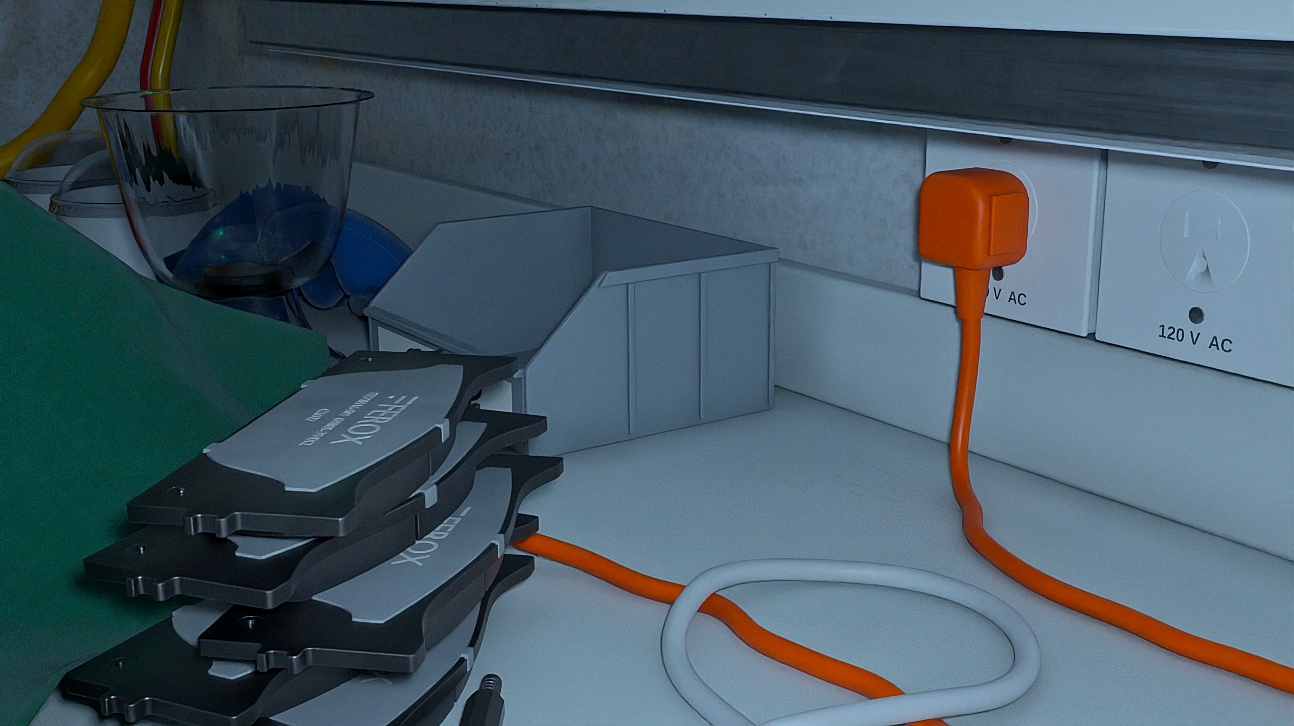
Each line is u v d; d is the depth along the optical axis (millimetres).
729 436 662
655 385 659
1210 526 544
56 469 460
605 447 648
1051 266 562
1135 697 427
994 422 622
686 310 660
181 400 496
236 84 1306
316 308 909
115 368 480
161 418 486
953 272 603
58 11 1390
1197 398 541
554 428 633
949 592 487
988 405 624
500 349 783
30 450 459
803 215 725
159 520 349
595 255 800
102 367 477
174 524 349
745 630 458
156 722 416
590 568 505
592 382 639
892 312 662
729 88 538
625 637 466
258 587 343
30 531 450
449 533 417
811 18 493
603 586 504
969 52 445
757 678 439
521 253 778
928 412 653
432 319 757
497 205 933
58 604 440
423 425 405
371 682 402
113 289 495
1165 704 423
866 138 682
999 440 622
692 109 784
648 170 824
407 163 1061
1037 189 562
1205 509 545
